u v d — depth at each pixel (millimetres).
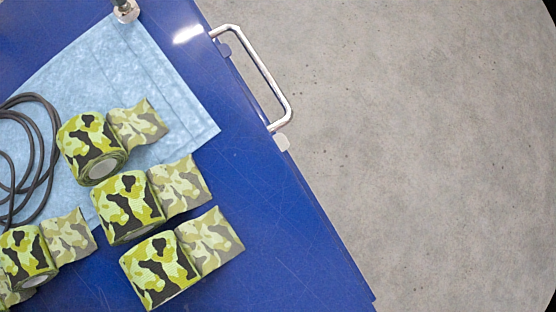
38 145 343
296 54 1411
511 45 1397
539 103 1320
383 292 1171
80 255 309
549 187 1225
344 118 1335
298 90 1371
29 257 268
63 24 385
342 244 444
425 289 1164
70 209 325
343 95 1359
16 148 344
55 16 390
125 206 270
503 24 1427
